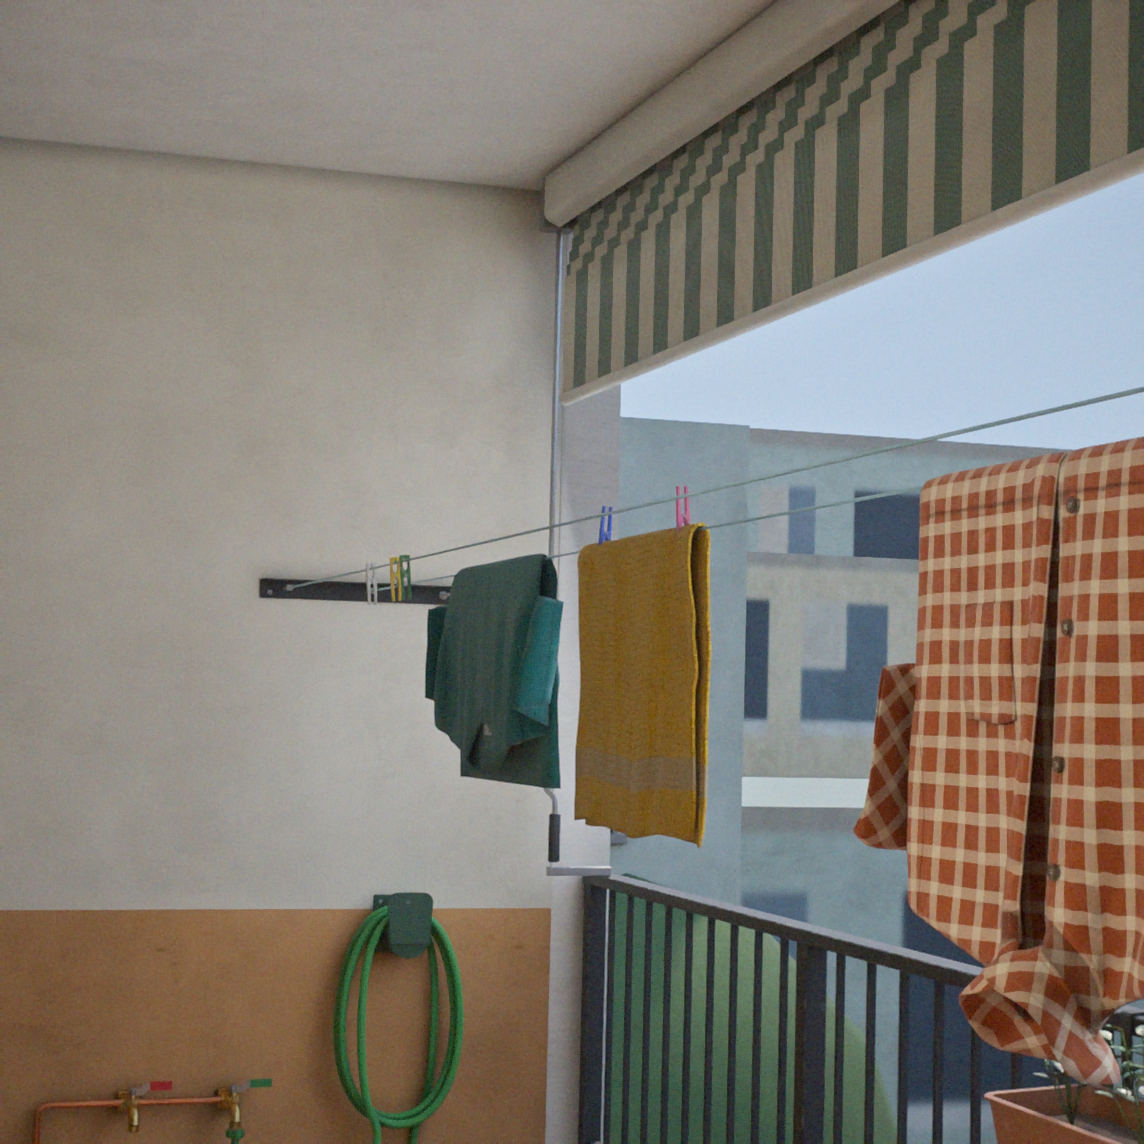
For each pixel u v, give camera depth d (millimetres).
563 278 4738
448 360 4650
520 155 4430
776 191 3485
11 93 4067
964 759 2010
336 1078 4498
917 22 3054
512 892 4632
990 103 2813
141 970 4389
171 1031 4401
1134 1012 2630
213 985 4431
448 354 4650
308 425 4550
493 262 4691
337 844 4524
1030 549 1906
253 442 4513
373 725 4560
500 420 4678
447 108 4092
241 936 4454
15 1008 4312
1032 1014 1761
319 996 4496
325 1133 4485
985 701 1967
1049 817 1885
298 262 4562
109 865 4381
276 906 4479
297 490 4536
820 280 3305
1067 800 1794
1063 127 2634
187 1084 4406
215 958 4435
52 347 4399
